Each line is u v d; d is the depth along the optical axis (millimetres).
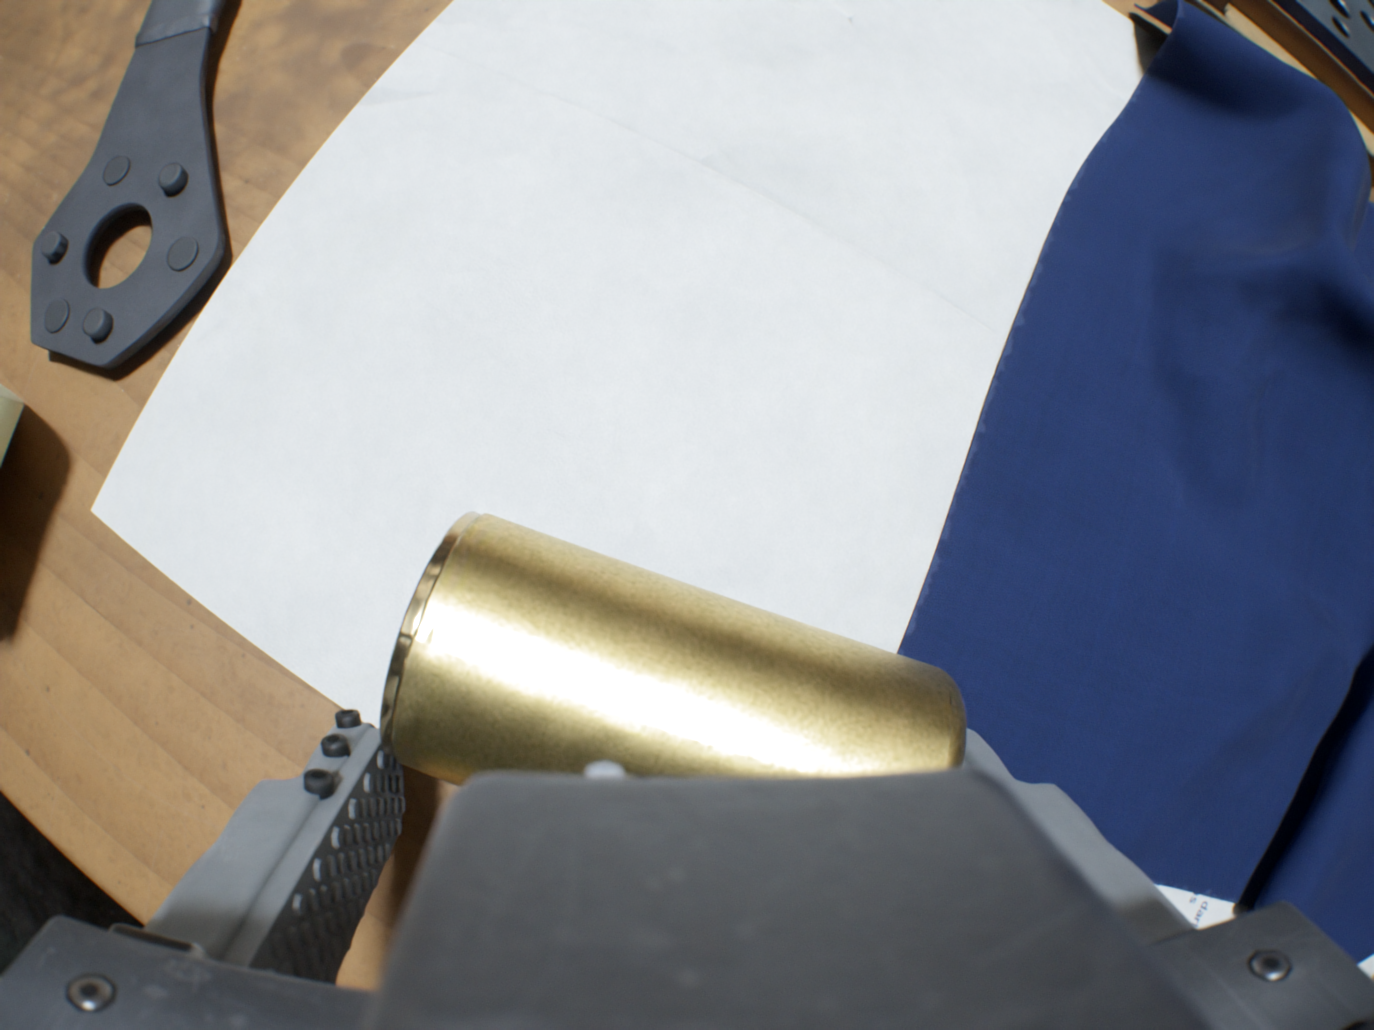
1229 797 177
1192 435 188
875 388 189
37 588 173
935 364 191
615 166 193
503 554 120
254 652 176
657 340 187
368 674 174
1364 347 171
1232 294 179
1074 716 179
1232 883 176
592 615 117
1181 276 189
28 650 170
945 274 194
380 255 187
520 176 191
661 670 114
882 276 193
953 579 183
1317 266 166
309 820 98
